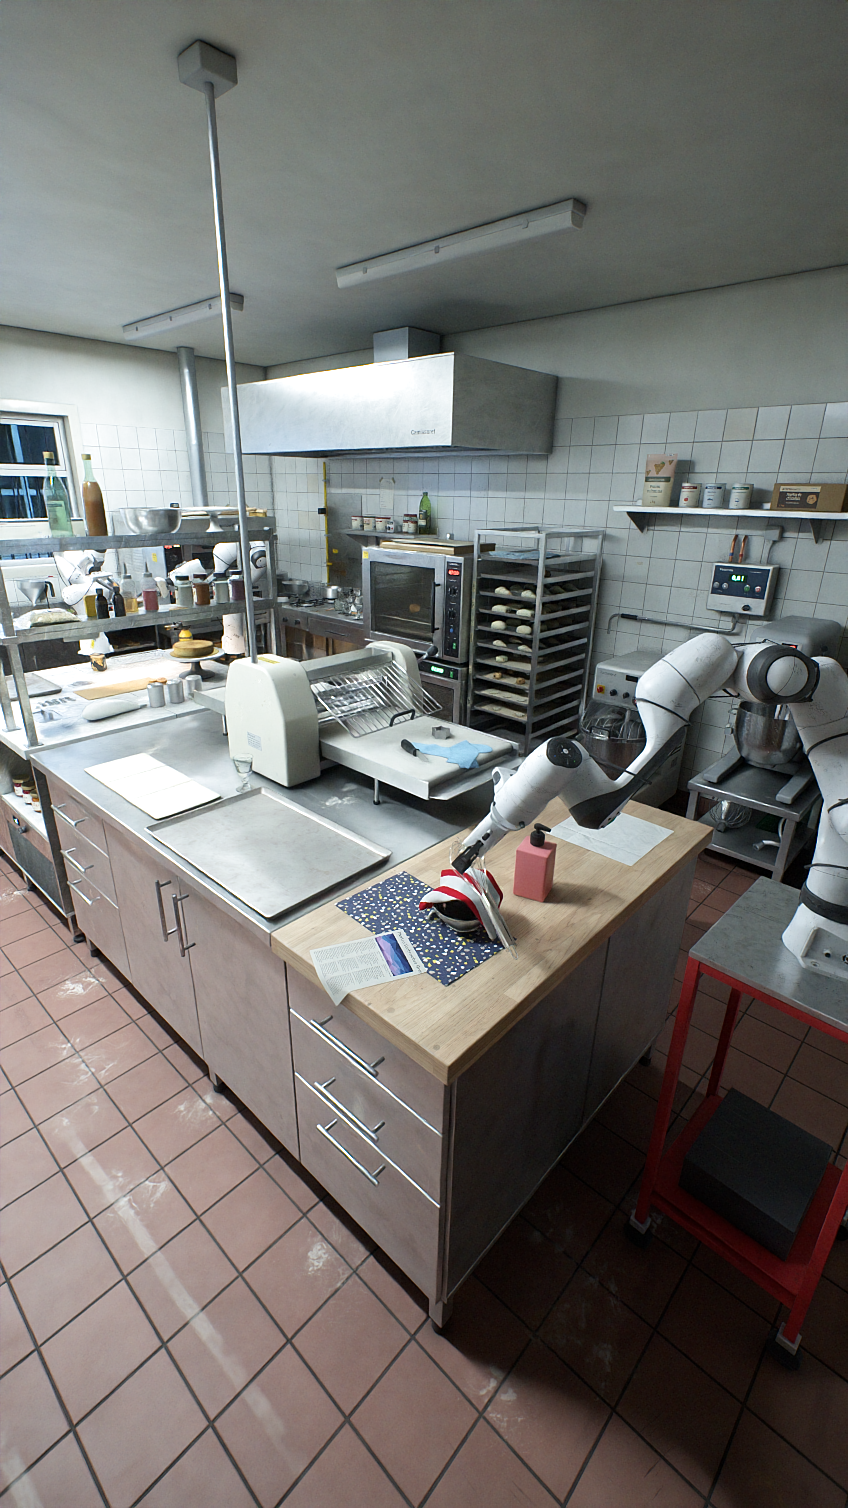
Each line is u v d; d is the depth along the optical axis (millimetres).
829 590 3255
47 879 2768
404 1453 1335
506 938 1266
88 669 3479
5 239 2753
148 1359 1474
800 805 3095
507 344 4075
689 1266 1667
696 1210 1580
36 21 1444
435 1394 1424
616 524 3902
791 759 3176
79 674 3386
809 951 1334
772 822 3573
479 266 2999
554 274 3093
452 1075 1145
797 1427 1381
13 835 2981
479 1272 1647
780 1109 2097
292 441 4234
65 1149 1935
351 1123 1492
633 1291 1613
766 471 3304
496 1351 1497
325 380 3896
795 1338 1433
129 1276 1627
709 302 3282
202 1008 1945
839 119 1772
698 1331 1538
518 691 4103
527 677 4056
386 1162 1428
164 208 2419
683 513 3362
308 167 2091
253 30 1463
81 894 2362
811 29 1429
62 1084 2144
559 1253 1691
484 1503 1271
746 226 2496
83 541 2390
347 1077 1447
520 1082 1434
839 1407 1413
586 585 4137
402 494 4965
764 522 3371
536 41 1484
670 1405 1412
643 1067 2242
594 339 3710
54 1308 1561
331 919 1503
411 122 1823
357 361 4927
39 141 1955
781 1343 1456
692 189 2199
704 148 1935
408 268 2809
